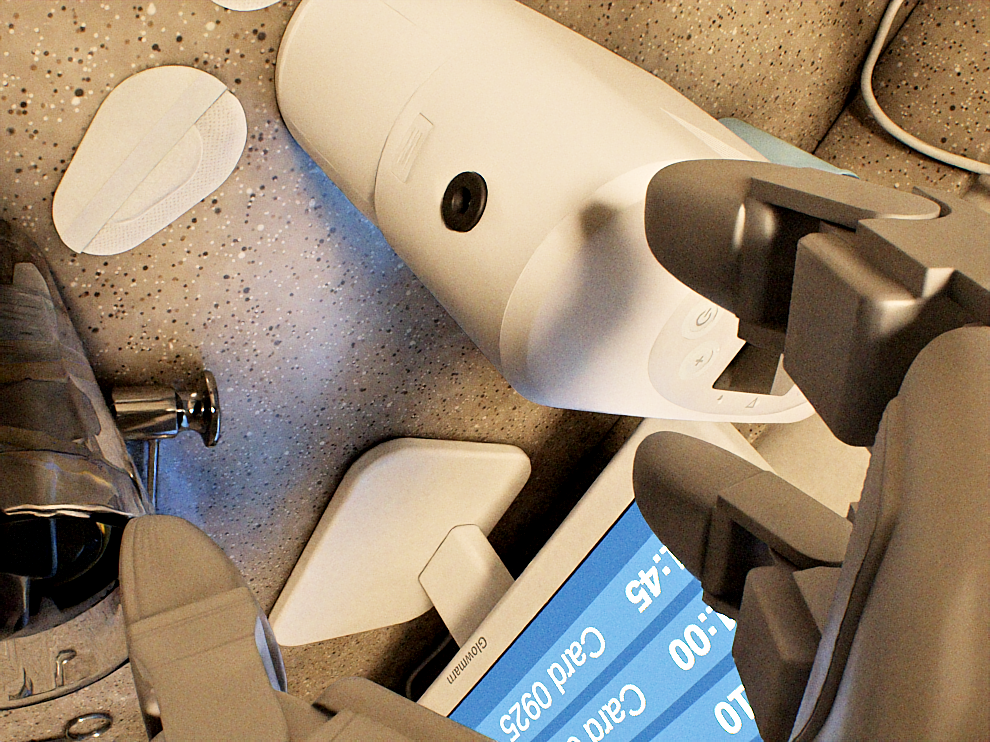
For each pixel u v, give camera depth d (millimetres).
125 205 277
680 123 223
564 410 536
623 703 406
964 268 76
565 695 436
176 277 314
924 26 392
